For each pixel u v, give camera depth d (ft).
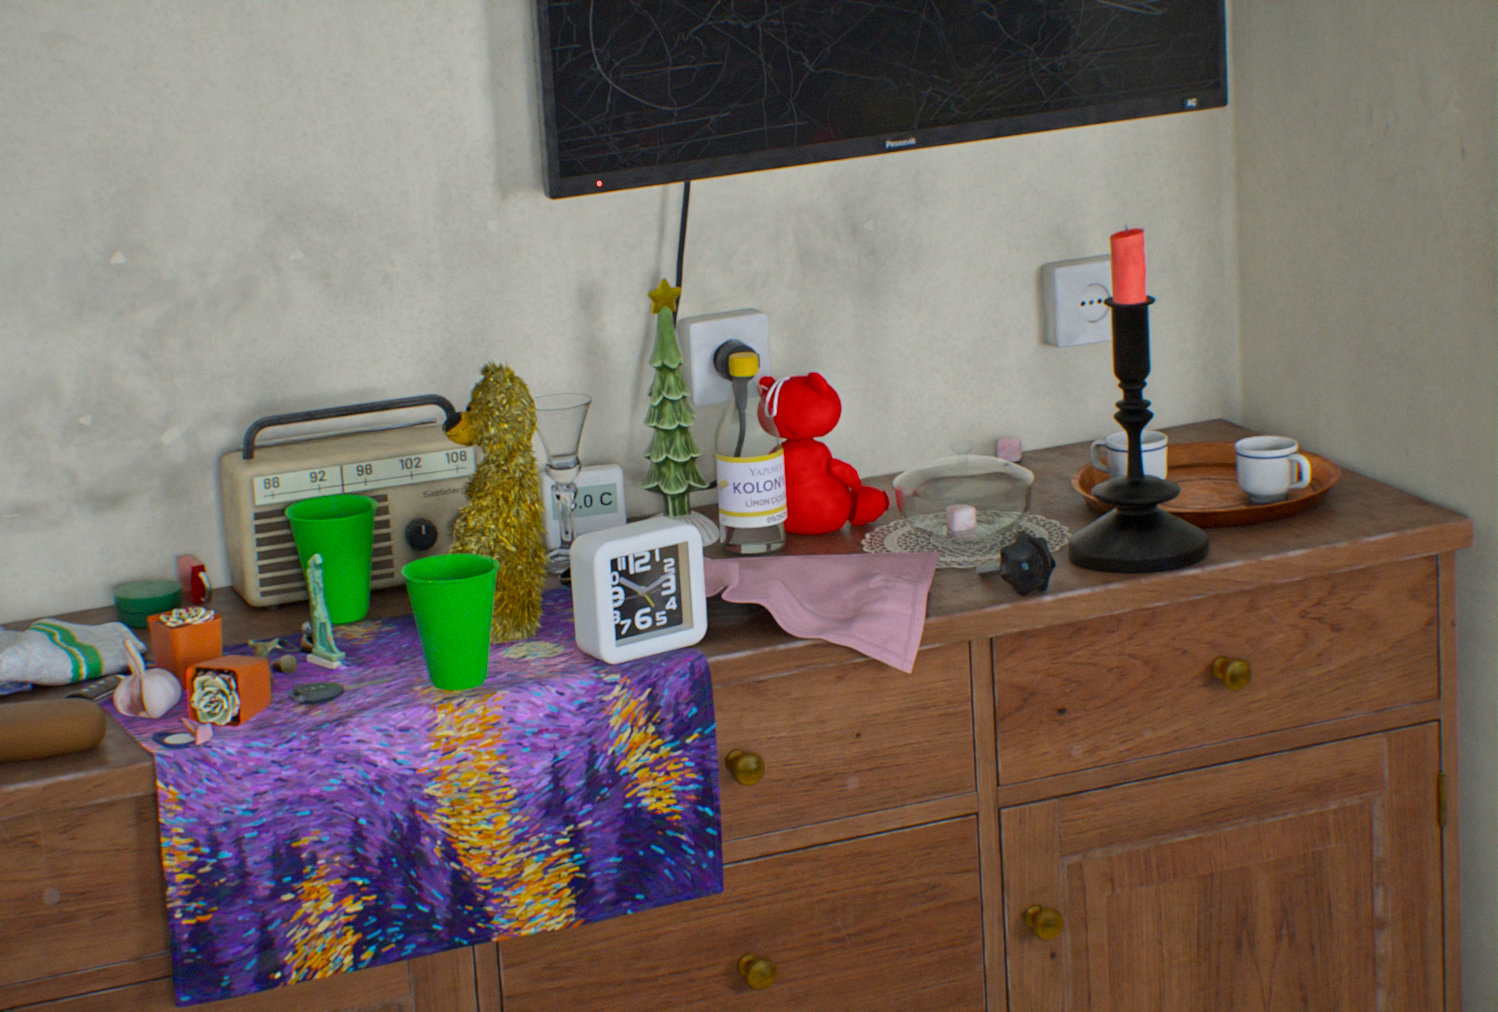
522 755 12.401
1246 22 14.515
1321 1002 13.816
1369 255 14.039
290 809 12.148
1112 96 14.215
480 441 12.814
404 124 13.552
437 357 13.770
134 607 13.196
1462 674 13.916
